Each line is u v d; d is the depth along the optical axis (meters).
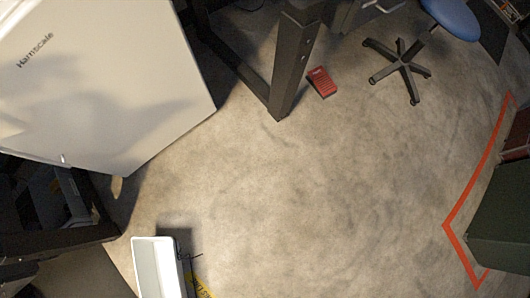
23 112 0.294
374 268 0.796
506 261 0.514
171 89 0.611
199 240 0.853
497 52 1.129
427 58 1.074
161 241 0.807
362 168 0.914
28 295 0.728
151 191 0.907
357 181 0.900
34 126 0.340
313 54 1.067
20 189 0.908
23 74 0.244
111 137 0.590
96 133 0.525
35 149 0.383
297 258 0.826
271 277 0.808
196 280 0.807
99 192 0.907
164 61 0.496
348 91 1.010
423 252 0.797
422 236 0.818
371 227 0.846
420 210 0.852
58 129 0.405
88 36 0.297
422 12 1.195
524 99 1.011
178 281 0.669
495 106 0.989
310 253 0.830
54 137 0.411
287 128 0.967
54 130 0.397
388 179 0.897
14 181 0.868
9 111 0.263
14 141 0.315
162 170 0.930
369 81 1.014
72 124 0.431
